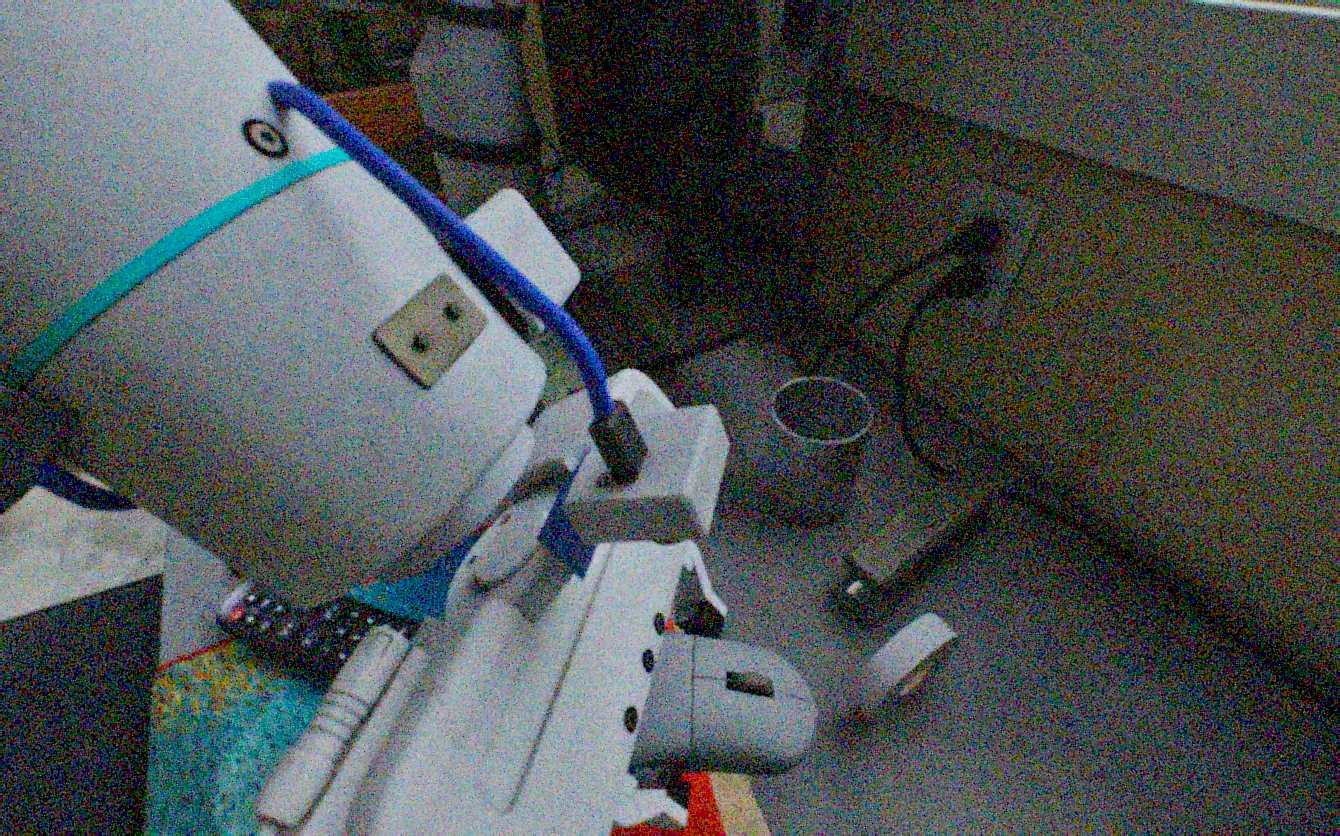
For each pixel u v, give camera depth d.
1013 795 0.351
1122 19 0.351
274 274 0.114
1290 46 0.298
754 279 0.521
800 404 0.501
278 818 0.122
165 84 0.105
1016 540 0.483
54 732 0.657
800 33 0.373
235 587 0.466
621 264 0.842
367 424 0.125
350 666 0.143
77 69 0.096
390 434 0.128
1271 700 0.387
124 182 0.100
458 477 0.137
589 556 0.175
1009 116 0.428
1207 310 0.382
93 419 0.111
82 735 0.654
